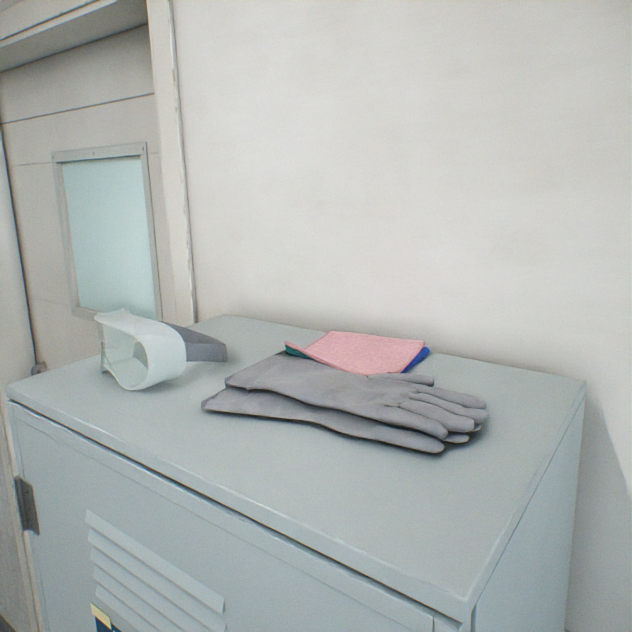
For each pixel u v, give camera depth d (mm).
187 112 959
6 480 1857
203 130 943
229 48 869
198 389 615
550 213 618
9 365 1765
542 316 646
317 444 479
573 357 633
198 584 466
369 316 801
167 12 924
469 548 341
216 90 905
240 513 418
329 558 365
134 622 552
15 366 1781
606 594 663
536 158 616
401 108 706
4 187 1694
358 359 655
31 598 1933
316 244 837
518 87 613
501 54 617
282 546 385
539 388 581
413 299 750
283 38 800
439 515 375
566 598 657
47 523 653
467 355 716
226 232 957
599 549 658
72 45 1321
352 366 632
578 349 628
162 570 495
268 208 884
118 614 579
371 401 511
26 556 1897
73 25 1154
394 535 356
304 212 839
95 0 1046
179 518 465
